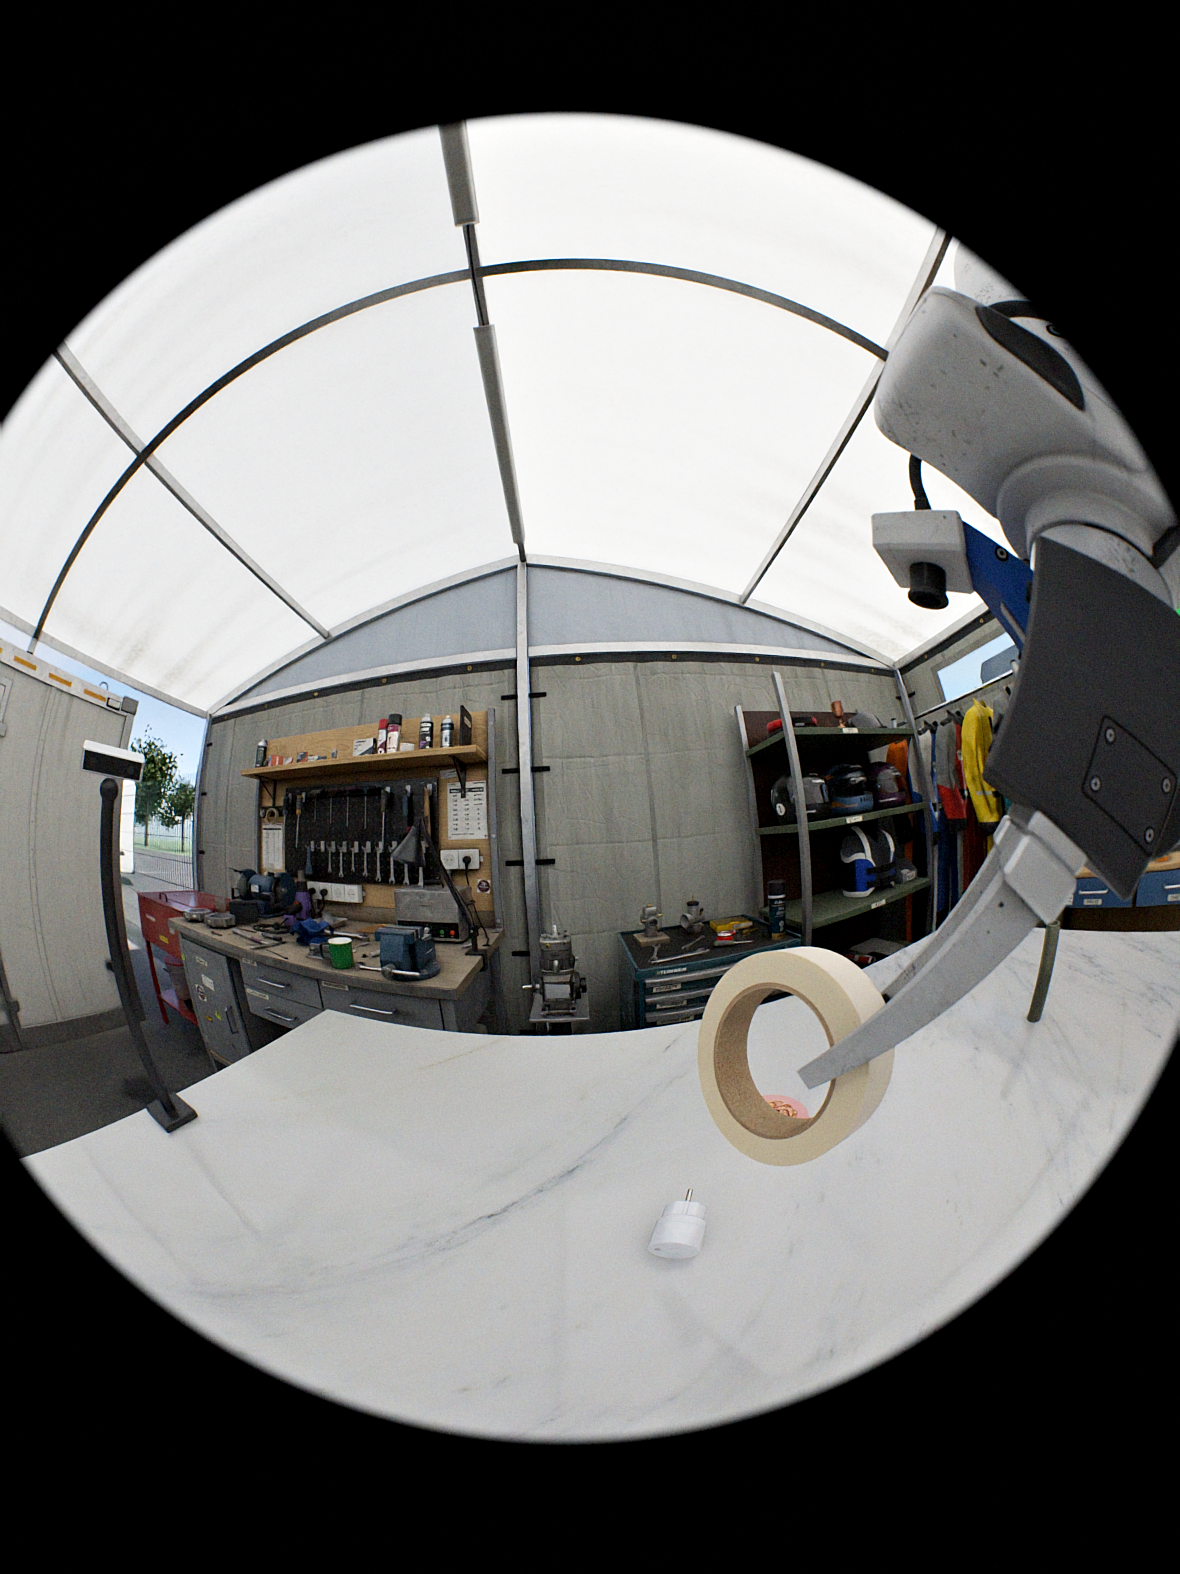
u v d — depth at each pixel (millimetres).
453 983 807
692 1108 284
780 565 1438
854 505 874
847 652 1757
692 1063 384
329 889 1442
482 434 1013
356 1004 800
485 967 1060
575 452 1110
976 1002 202
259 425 477
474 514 1462
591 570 1828
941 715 1360
